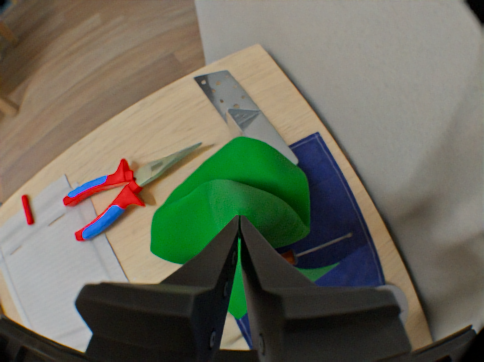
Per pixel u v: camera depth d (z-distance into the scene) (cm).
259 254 8.8
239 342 26.4
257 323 7.7
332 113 32.2
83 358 5.1
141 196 30.3
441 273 22.8
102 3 135.0
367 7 16.2
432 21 11.3
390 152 24.8
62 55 125.1
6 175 108.4
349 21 19.3
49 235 29.0
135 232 29.4
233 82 33.2
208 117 32.4
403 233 28.9
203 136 31.9
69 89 118.5
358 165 32.7
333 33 22.6
